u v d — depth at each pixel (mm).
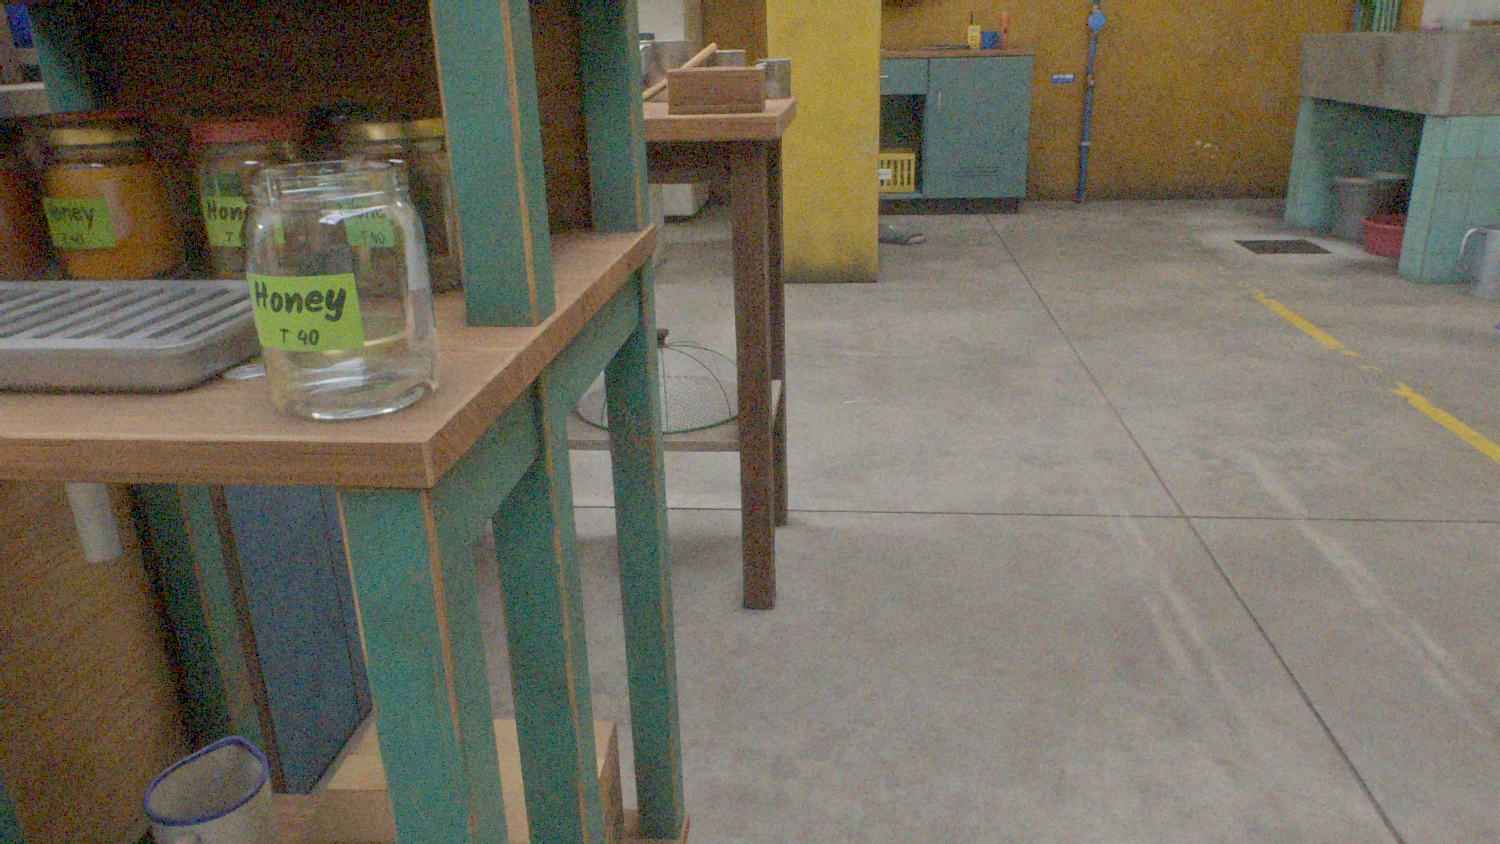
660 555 946
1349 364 2952
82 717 1045
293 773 1322
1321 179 4804
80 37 840
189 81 867
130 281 600
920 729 1464
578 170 862
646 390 893
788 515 2123
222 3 844
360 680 1499
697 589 1849
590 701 696
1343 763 1374
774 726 1478
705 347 1853
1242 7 5414
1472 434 2435
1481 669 1563
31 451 437
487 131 543
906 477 2287
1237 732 1440
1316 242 4567
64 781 1022
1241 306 3580
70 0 780
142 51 863
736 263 1584
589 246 795
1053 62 5586
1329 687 1531
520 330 570
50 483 1002
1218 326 3353
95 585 1062
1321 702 1498
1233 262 4233
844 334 3377
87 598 1051
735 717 1500
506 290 571
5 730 951
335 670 1427
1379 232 4236
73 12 833
